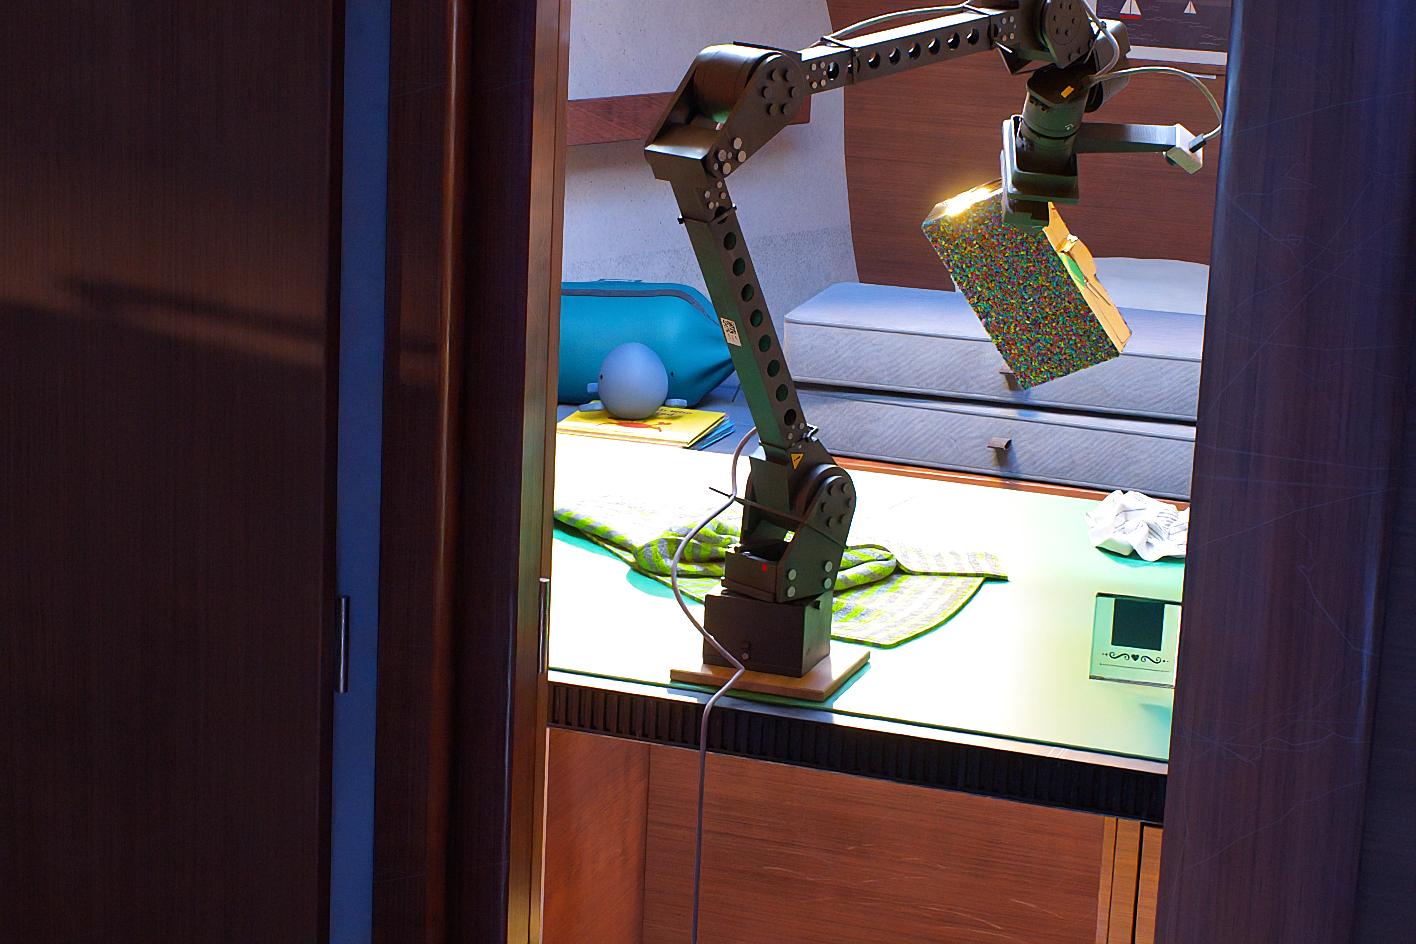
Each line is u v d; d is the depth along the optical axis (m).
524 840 2.582
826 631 2.870
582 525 3.298
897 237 5.756
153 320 2.476
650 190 5.375
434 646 2.481
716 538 3.149
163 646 2.536
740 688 2.801
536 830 2.653
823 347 4.550
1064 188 3.024
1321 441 0.761
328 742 2.526
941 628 3.026
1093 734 2.723
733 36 5.515
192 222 2.447
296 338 2.439
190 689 2.537
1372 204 0.745
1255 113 0.750
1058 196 3.019
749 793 4.313
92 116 2.455
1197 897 0.796
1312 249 0.752
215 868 2.565
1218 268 0.763
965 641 2.986
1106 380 4.441
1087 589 3.190
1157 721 2.767
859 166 5.752
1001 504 3.530
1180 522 3.378
